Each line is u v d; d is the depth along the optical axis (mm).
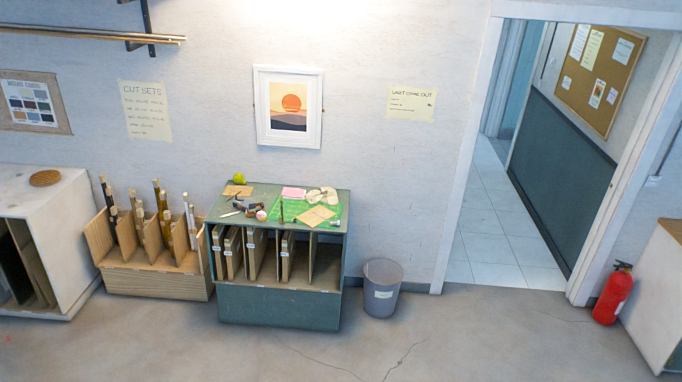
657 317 2892
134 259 3105
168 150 2904
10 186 2750
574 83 3771
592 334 3144
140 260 3100
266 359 2794
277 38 2492
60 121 2826
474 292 3449
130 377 2626
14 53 2624
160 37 2464
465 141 2731
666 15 2302
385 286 2959
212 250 2711
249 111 2729
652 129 2630
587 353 2992
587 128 3519
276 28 2465
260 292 2867
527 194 4629
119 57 2600
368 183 2946
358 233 3165
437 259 3223
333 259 3054
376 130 2747
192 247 3197
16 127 2866
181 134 2838
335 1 2375
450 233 3097
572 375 2829
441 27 2412
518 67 5690
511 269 3723
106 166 2994
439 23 2402
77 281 2996
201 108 2737
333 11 2401
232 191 2851
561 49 4100
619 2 2299
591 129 3421
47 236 2664
